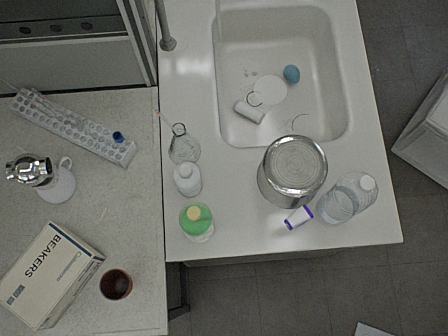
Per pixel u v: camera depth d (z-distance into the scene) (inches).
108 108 54.09
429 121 73.98
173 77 55.38
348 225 49.90
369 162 52.13
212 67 55.85
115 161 50.35
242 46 65.57
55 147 52.57
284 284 82.11
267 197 50.14
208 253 48.93
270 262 83.29
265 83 63.83
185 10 58.31
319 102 62.90
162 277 48.04
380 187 51.23
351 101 54.38
